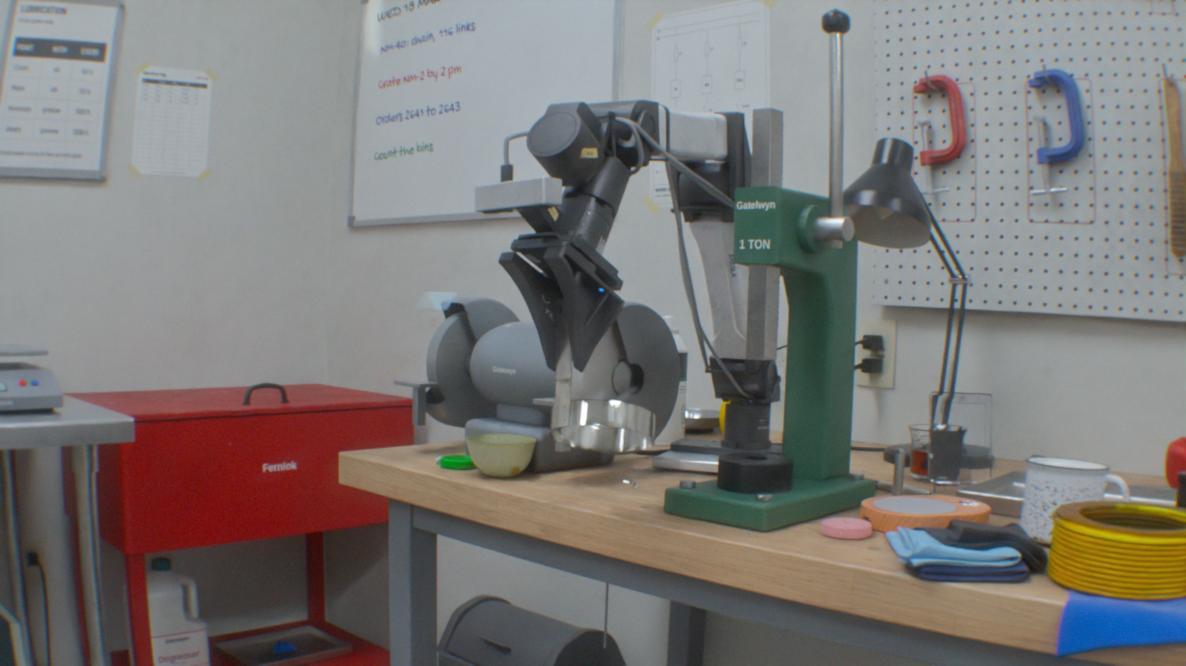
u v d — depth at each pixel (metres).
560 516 1.119
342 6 2.758
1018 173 1.474
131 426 1.663
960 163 1.542
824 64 1.734
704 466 1.335
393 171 2.573
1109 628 0.694
